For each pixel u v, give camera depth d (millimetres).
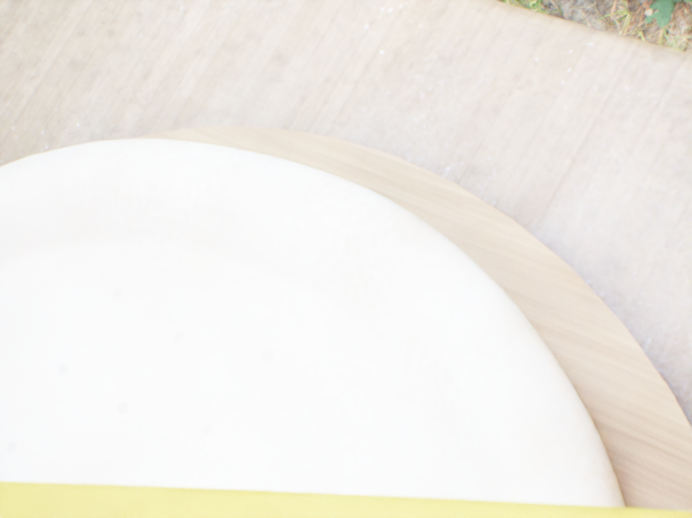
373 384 236
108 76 318
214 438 247
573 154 256
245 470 242
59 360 271
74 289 277
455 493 220
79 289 277
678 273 237
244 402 248
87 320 273
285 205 246
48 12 336
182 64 309
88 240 277
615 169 251
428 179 258
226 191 253
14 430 269
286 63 296
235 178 253
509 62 271
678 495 212
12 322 281
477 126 268
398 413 232
